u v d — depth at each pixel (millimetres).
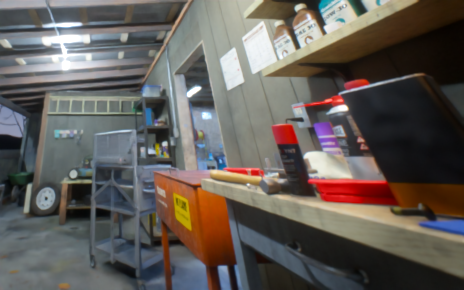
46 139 4426
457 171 292
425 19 589
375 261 333
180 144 2688
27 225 3272
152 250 2031
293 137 482
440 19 590
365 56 808
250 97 1433
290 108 1126
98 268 2005
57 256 2253
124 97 4836
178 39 2846
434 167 308
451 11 556
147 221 3053
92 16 2796
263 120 1313
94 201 2244
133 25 2976
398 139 341
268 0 1021
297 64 874
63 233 2917
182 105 2819
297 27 930
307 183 444
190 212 921
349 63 861
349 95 400
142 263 1792
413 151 326
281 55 1015
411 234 257
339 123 607
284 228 498
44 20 2760
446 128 305
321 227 362
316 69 933
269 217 543
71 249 2417
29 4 2259
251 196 532
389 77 739
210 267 798
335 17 780
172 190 1159
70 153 4351
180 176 1174
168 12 2904
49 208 3765
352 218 318
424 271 283
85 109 4749
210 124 7342
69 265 2065
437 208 300
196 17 2304
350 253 366
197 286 1714
